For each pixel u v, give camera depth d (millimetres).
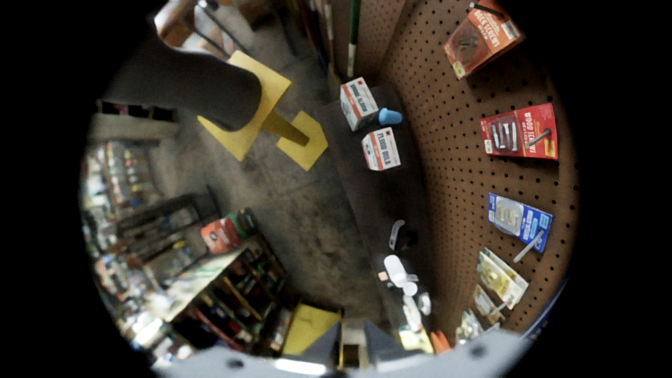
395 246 421
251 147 1323
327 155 1272
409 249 453
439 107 212
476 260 214
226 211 1562
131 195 1151
